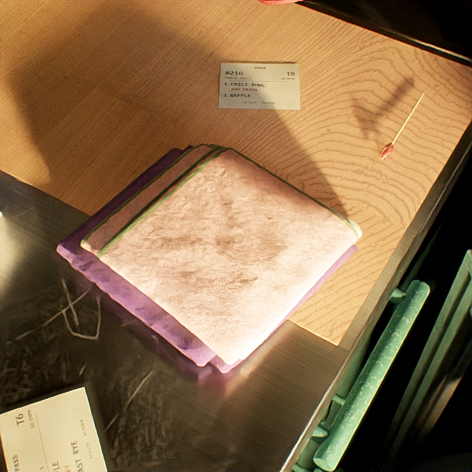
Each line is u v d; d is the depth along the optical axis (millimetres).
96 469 492
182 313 527
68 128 676
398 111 684
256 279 540
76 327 556
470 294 750
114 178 640
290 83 706
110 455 499
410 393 994
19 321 560
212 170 601
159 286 539
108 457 498
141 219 573
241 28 756
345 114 682
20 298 572
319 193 628
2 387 529
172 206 580
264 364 537
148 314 545
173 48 739
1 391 527
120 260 553
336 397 839
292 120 679
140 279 544
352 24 760
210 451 499
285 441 503
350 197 625
